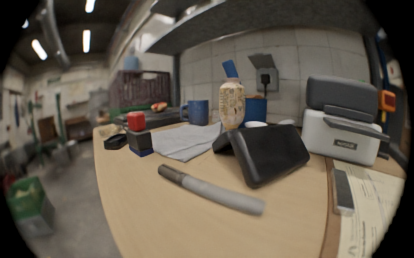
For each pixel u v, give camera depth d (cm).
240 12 29.5
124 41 172.5
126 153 22.6
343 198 5.8
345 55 19.8
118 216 8.4
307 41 30.0
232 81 24.0
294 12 21.0
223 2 25.0
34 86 113.0
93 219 71.6
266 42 42.4
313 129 17.9
